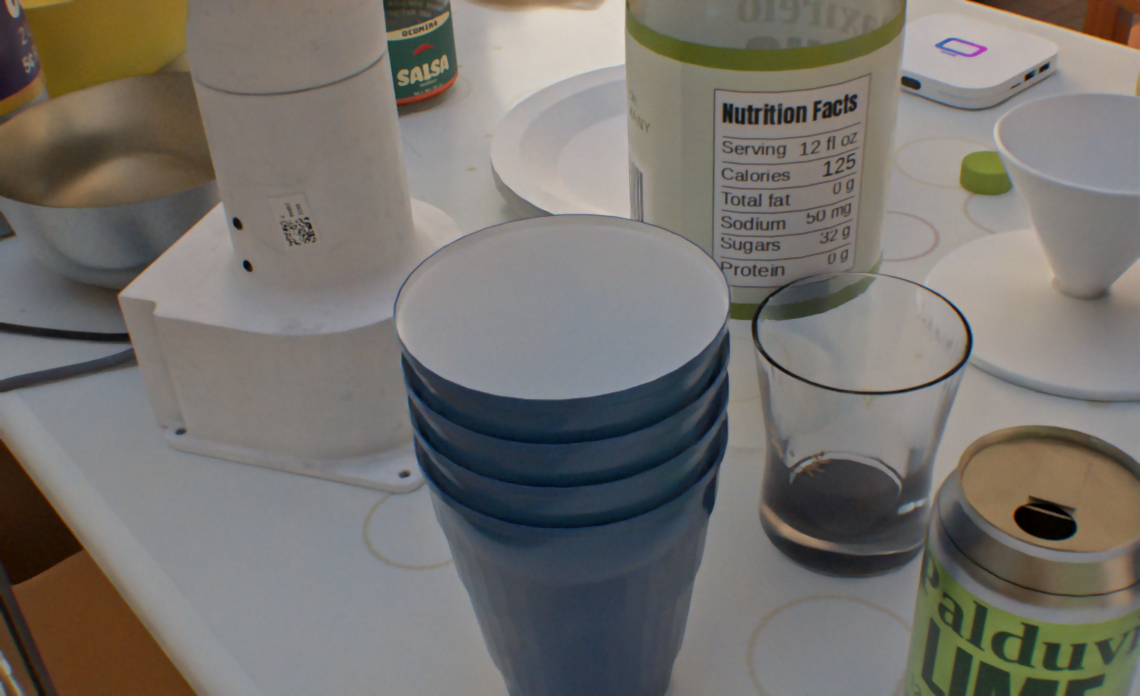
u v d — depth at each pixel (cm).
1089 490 36.8
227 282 56.7
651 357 43.0
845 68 46.4
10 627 87.1
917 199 74.3
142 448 59.6
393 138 53.6
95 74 87.2
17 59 73.4
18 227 66.3
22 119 72.4
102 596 117.2
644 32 48.2
